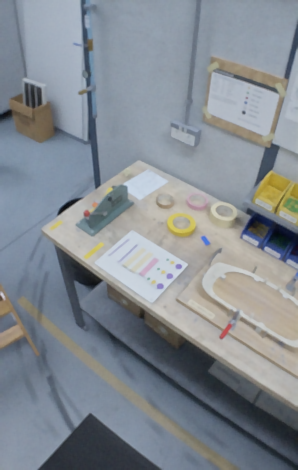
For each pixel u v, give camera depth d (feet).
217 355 3.727
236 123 4.539
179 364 5.931
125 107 5.754
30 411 5.796
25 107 11.111
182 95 4.870
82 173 10.722
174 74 4.730
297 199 4.566
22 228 9.006
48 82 11.492
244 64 3.976
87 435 5.545
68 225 5.018
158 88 5.067
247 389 5.604
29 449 5.313
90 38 5.097
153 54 4.736
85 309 6.653
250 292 4.225
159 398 6.104
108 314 6.597
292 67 3.603
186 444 5.516
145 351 6.090
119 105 5.816
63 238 4.839
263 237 4.951
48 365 6.459
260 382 3.480
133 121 5.835
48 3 9.502
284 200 4.356
